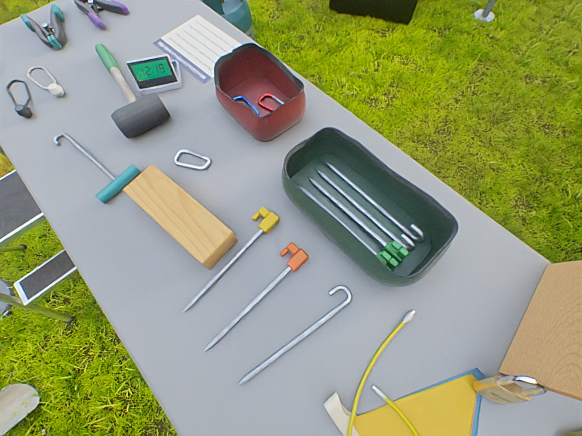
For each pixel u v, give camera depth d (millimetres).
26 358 1096
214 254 442
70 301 1194
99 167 547
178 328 435
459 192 1316
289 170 515
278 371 406
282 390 396
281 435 376
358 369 403
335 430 375
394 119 1481
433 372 397
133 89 638
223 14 1446
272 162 546
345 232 415
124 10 730
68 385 1062
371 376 398
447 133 1445
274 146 560
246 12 1501
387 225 481
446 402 382
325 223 434
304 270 462
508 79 1552
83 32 722
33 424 1013
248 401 393
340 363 407
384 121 1497
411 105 1500
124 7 727
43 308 1050
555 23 1724
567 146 1376
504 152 1391
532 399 380
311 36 1777
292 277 458
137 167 555
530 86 1528
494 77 1570
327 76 1628
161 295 456
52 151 579
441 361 402
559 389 315
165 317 442
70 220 516
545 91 1510
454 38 1707
